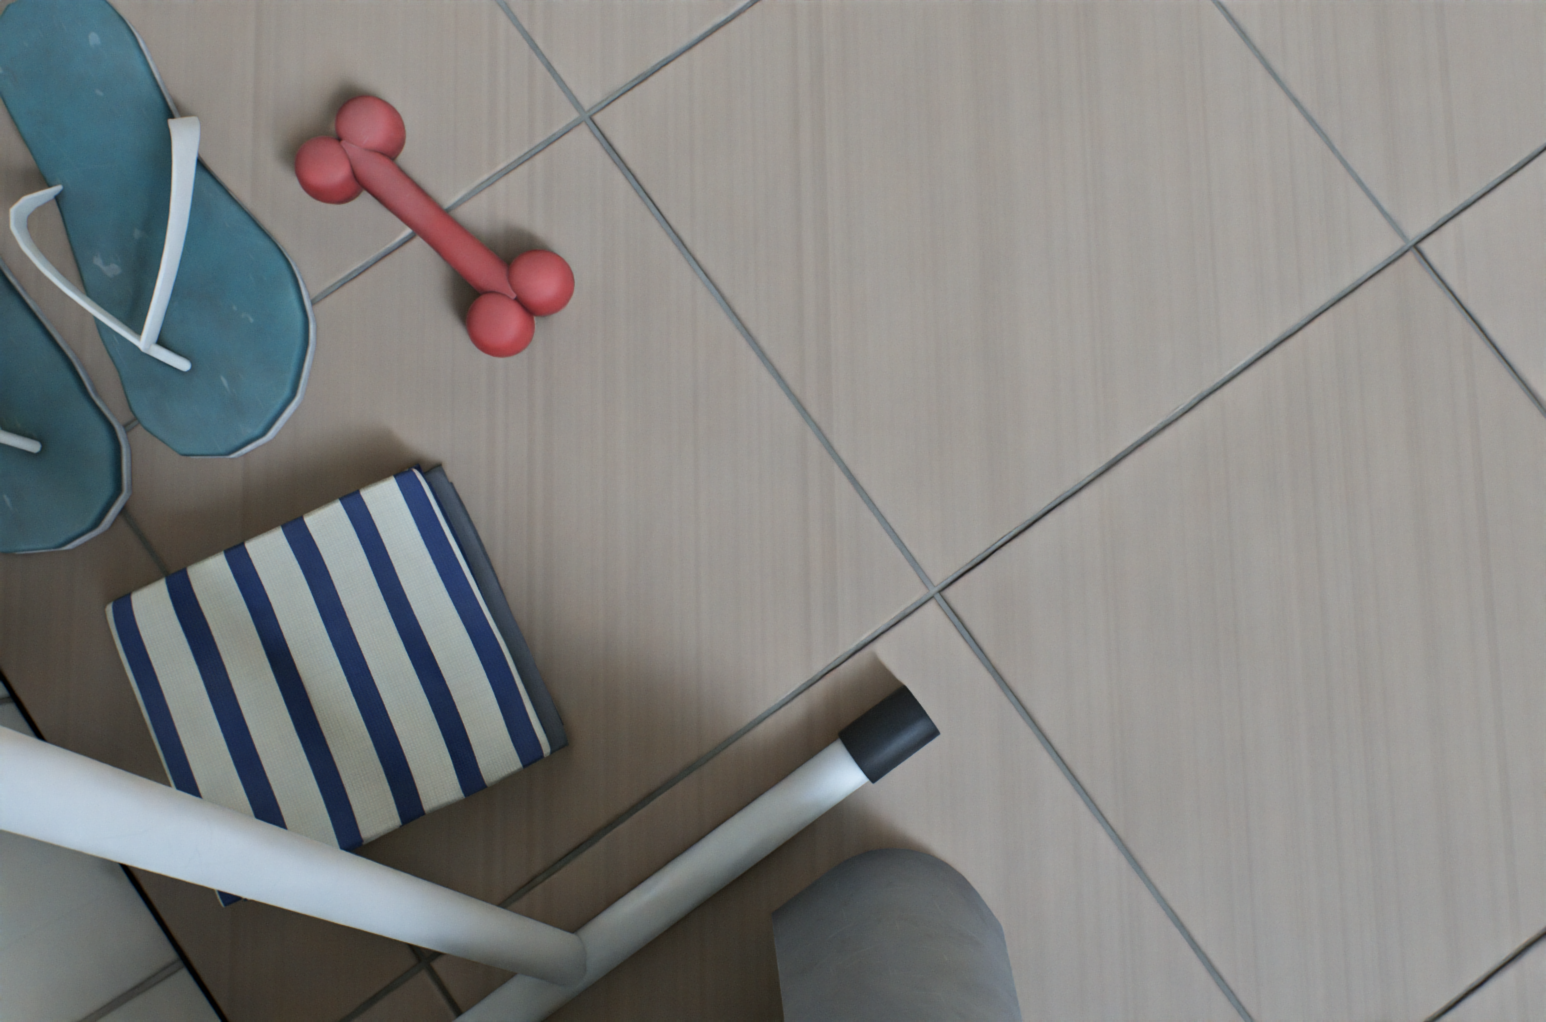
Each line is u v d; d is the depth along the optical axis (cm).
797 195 51.2
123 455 49.5
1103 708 48.9
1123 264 50.9
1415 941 48.0
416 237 51.1
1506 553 49.6
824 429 50.2
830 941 42.0
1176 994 47.8
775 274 50.9
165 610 46.1
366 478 50.0
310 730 45.8
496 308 47.4
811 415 50.2
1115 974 47.8
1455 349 50.5
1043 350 50.5
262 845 30.2
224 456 49.5
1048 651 49.2
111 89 50.2
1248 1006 47.7
